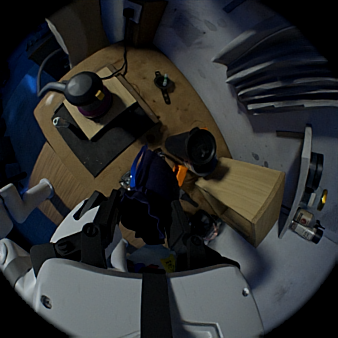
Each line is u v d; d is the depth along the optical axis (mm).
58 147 289
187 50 242
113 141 353
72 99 160
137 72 311
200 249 60
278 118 191
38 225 883
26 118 559
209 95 372
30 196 231
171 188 126
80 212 116
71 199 460
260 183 259
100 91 183
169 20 135
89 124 299
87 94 169
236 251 401
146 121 369
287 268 130
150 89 345
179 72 352
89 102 187
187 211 521
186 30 157
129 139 368
